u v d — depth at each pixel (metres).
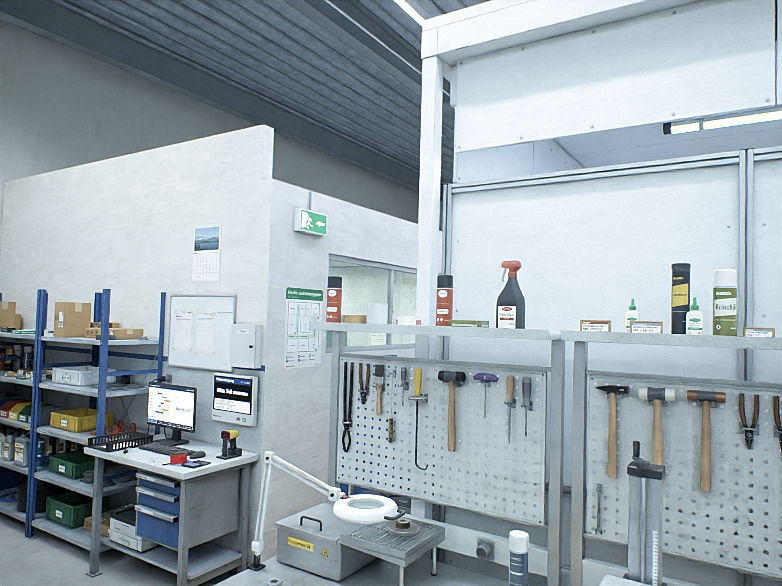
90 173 5.215
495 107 2.374
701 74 1.966
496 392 2.147
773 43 1.857
